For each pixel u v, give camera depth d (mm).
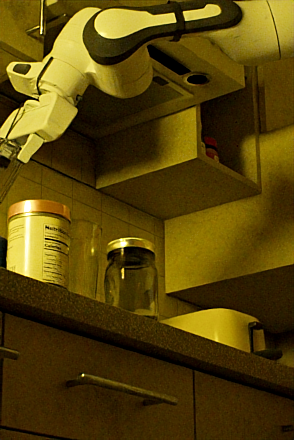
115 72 1803
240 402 1719
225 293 2629
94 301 1436
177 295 2641
